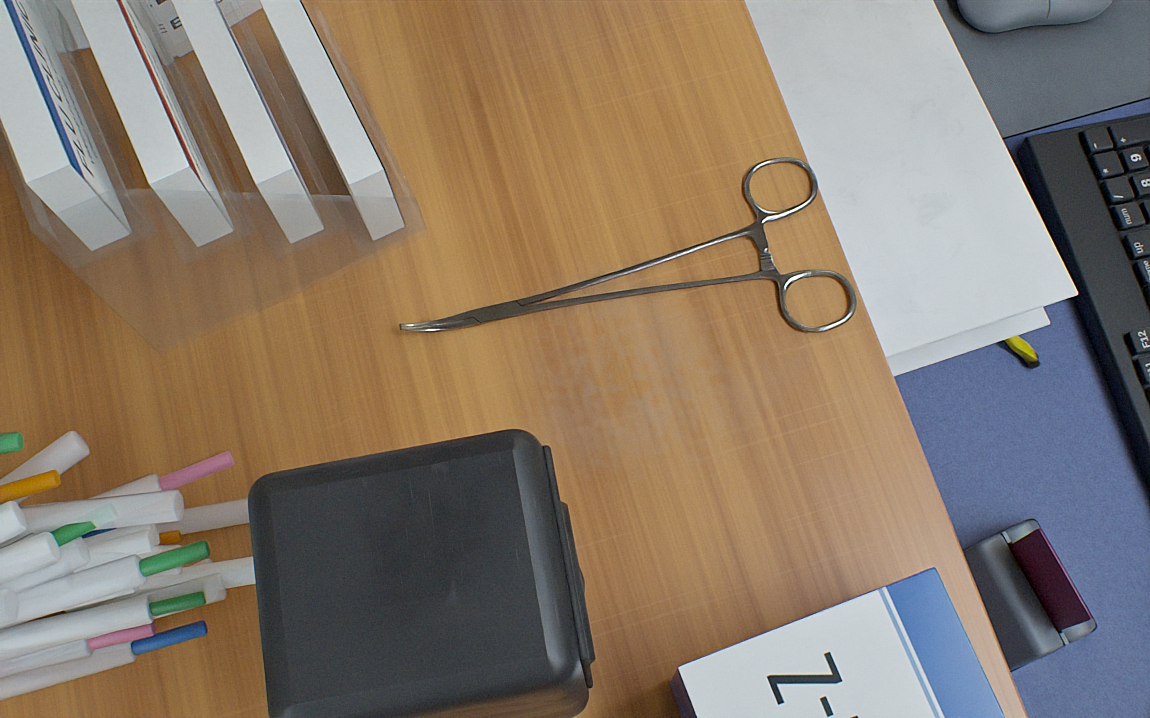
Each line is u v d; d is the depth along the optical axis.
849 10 0.664
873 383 0.497
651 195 0.525
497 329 0.507
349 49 0.549
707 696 0.400
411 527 0.330
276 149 0.442
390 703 0.316
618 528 0.480
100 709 0.461
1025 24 0.887
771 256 0.513
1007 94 0.884
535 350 0.504
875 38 0.658
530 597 0.323
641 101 0.539
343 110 0.477
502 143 0.534
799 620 0.407
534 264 0.516
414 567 0.326
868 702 0.399
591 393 0.498
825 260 0.515
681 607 0.470
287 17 0.491
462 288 0.513
